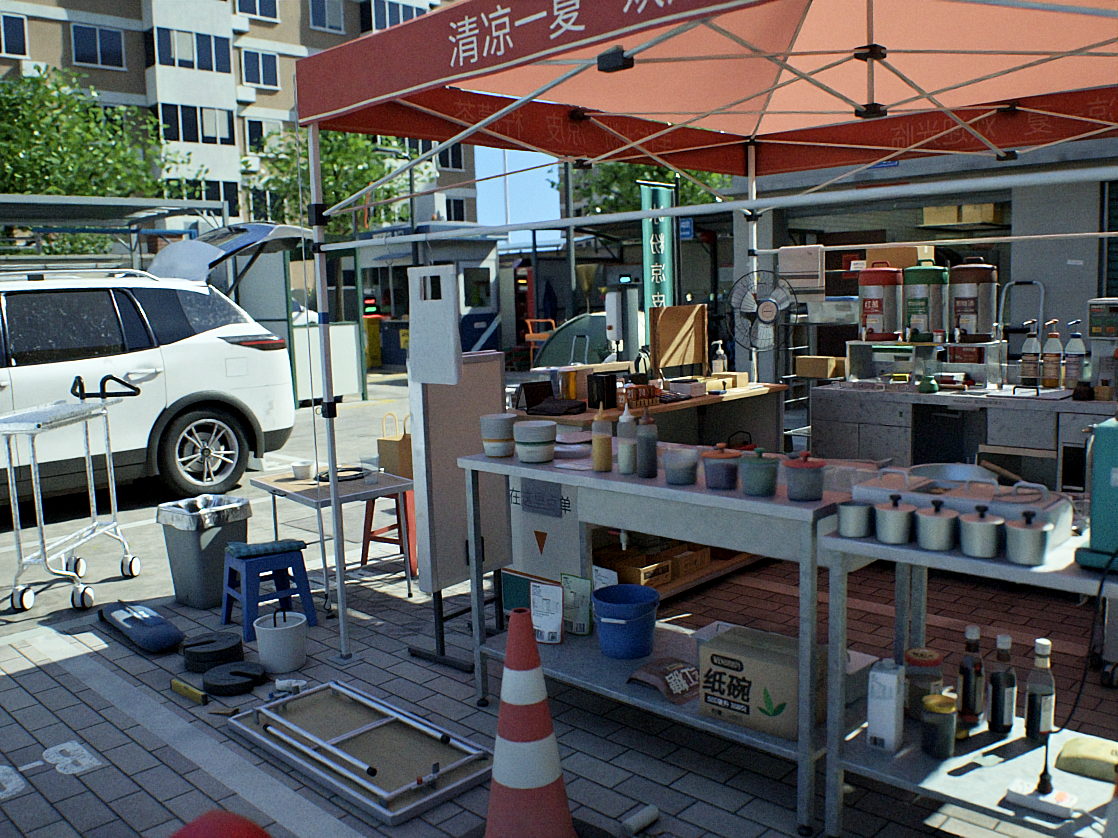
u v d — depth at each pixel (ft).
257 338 23.215
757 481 7.991
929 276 15.308
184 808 8.646
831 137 17.102
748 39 14.030
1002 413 13.514
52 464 19.955
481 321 60.865
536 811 7.485
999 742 7.760
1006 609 13.200
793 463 7.810
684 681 9.224
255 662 12.211
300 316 98.487
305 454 28.689
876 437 14.862
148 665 12.175
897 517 7.063
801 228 36.621
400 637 12.994
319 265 11.568
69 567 16.041
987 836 7.768
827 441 15.460
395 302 64.515
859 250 36.671
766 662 8.176
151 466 21.520
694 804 8.503
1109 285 26.848
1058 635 12.137
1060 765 7.286
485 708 10.668
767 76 15.765
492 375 12.327
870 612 13.330
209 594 14.376
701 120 16.682
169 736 10.126
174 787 9.034
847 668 8.760
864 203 32.083
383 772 9.141
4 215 36.718
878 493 7.483
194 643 12.111
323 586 15.404
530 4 8.597
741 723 8.407
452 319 9.977
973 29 13.164
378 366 61.318
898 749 7.735
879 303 15.916
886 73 14.797
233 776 9.234
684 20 7.460
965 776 7.247
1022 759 7.457
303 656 12.035
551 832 7.528
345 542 18.170
